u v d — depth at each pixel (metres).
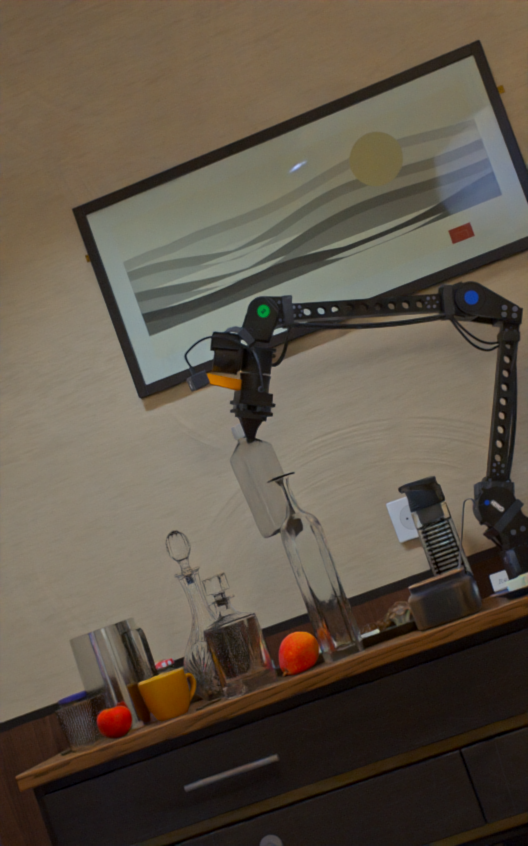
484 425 3.799
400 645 3.349
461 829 3.343
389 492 3.839
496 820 3.330
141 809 3.466
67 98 3.988
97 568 3.969
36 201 4.001
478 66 3.784
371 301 3.604
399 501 3.824
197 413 3.925
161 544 3.940
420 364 3.827
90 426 3.974
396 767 3.790
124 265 3.951
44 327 3.996
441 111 3.813
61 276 3.989
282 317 3.574
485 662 3.335
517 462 3.785
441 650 3.373
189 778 3.447
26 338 4.005
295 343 3.882
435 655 3.376
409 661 3.385
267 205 3.887
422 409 3.825
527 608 3.302
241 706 3.409
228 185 3.905
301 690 3.386
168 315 3.930
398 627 3.501
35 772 3.490
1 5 4.020
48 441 3.993
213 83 3.921
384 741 3.372
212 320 3.910
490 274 3.798
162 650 3.938
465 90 3.803
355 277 3.848
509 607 3.309
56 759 3.568
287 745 3.409
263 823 3.418
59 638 3.985
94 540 3.970
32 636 3.998
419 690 3.359
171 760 3.455
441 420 3.817
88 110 3.978
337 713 3.390
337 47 3.867
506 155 3.785
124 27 3.962
